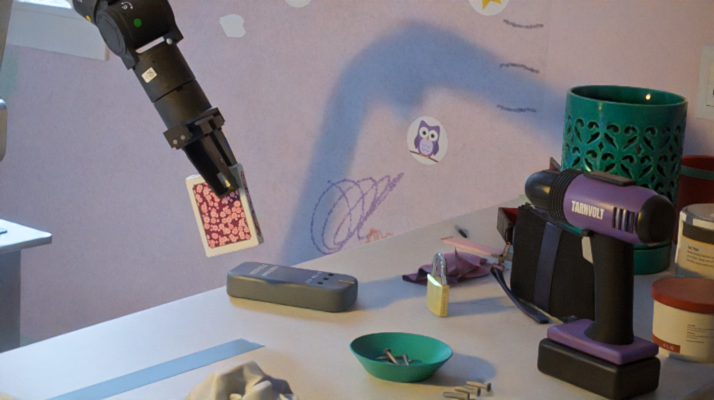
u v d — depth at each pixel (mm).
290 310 1849
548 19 2544
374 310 1868
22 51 3282
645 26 2447
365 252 2124
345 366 1667
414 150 2737
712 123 2406
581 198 1616
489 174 2655
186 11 2998
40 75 3261
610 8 2477
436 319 1847
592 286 1775
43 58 3248
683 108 2066
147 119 3101
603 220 1596
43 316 3369
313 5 2819
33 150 3308
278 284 1861
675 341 1747
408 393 1597
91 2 1787
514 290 1945
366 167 2804
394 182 2773
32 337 3400
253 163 2958
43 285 3354
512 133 2617
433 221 2737
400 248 2155
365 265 2060
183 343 1711
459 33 2648
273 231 2954
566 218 1642
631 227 1566
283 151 2911
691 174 2204
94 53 3141
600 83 2507
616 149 2045
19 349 1662
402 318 1844
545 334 1815
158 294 3157
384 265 2065
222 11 2946
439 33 2671
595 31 2498
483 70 2631
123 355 1661
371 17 2748
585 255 1647
